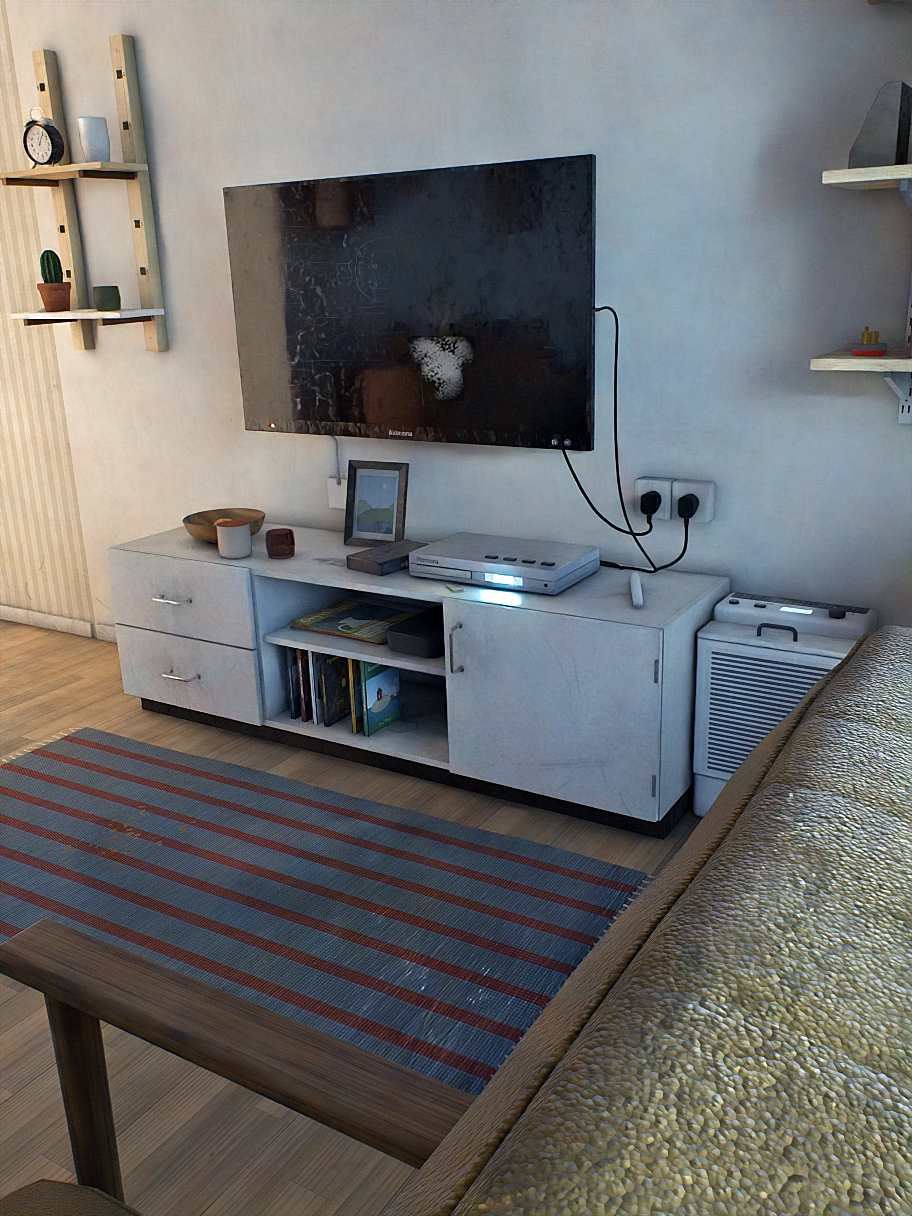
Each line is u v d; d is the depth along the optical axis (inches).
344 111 98.97
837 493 85.16
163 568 104.24
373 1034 64.37
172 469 123.23
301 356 101.74
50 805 94.02
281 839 86.98
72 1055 35.04
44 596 142.08
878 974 8.20
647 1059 7.12
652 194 86.39
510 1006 66.39
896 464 82.29
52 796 95.67
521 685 85.96
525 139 90.67
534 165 84.68
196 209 111.11
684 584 89.37
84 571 136.39
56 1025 34.75
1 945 35.08
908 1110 7.07
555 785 86.88
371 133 98.13
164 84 108.89
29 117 119.88
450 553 92.54
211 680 105.01
